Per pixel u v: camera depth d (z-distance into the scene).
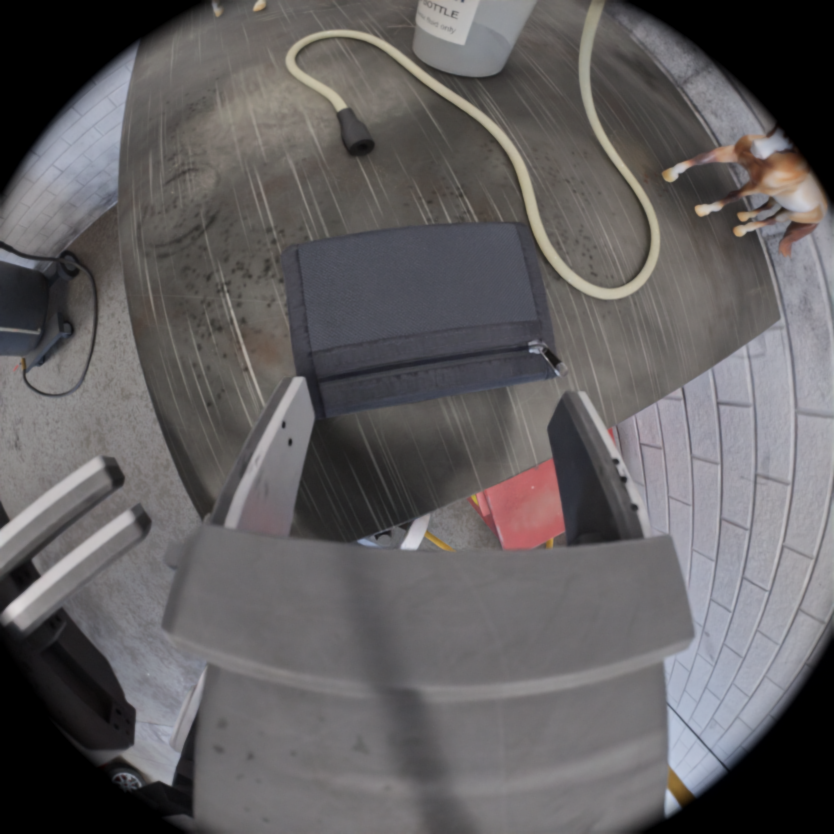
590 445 0.084
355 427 0.162
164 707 1.101
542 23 0.134
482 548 1.164
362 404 0.142
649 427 0.561
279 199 0.143
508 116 0.149
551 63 0.144
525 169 0.155
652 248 0.171
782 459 0.254
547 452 0.176
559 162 0.157
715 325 0.186
